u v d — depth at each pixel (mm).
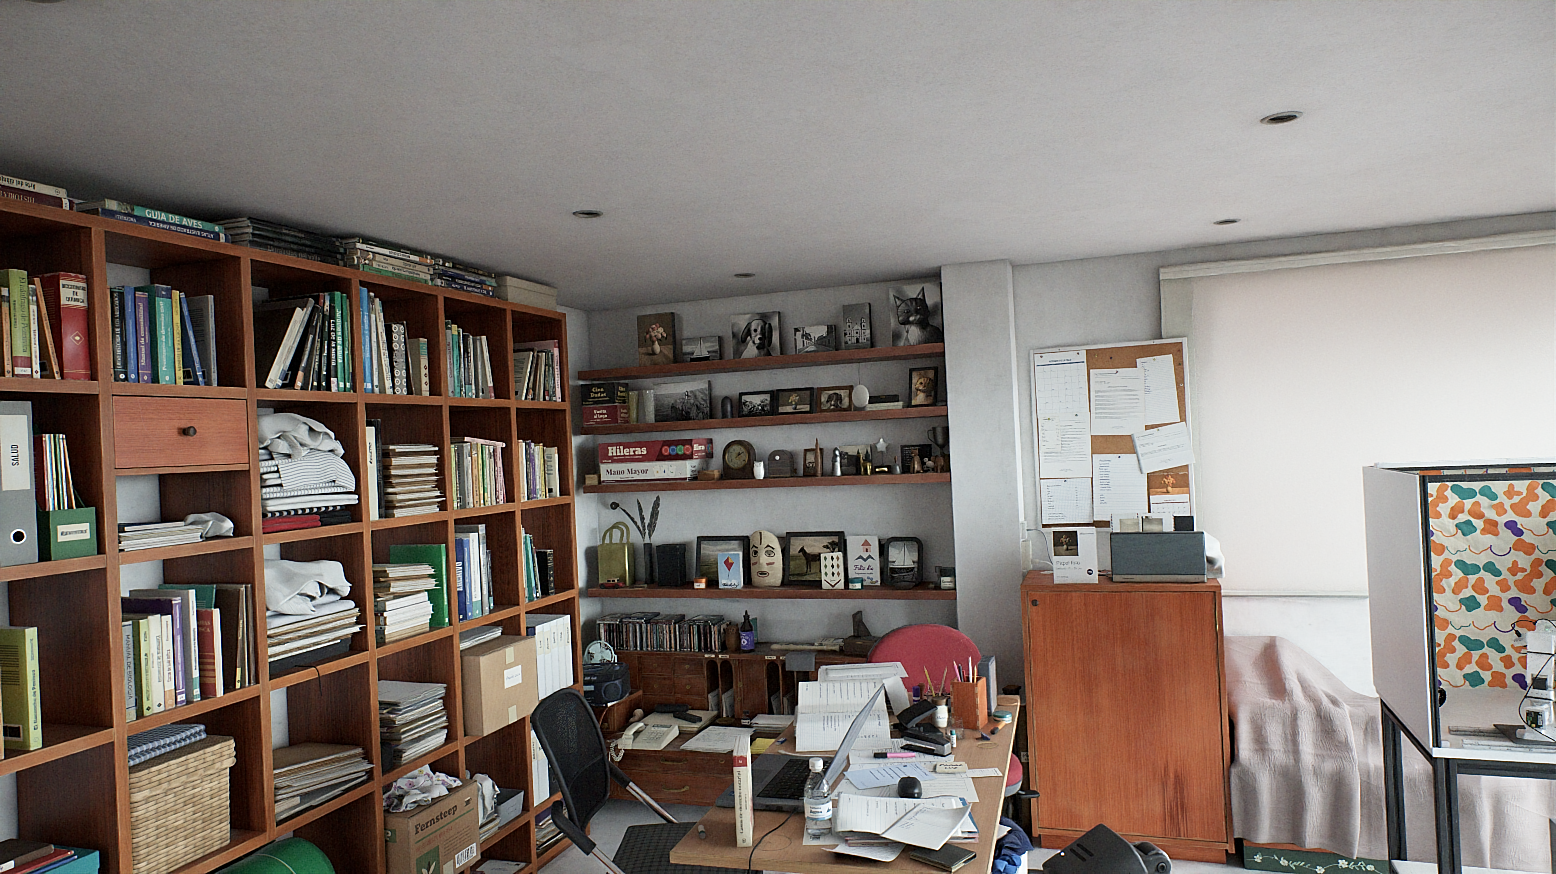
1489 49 1960
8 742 2099
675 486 4576
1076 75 1995
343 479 2920
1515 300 3637
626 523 4958
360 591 3002
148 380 2366
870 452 4511
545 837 3864
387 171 2429
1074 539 3774
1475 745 2489
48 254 2282
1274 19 1762
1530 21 1827
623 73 1870
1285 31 1819
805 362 4377
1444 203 3393
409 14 1580
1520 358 3634
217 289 2645
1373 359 3788
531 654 3696
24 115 1939
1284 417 3891
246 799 2632
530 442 3905
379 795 3007
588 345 5006
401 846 3021
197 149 2194
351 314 3001
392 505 3150
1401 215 3564
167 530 2403
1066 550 3782
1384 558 2888
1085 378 4127
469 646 3562
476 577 3531
